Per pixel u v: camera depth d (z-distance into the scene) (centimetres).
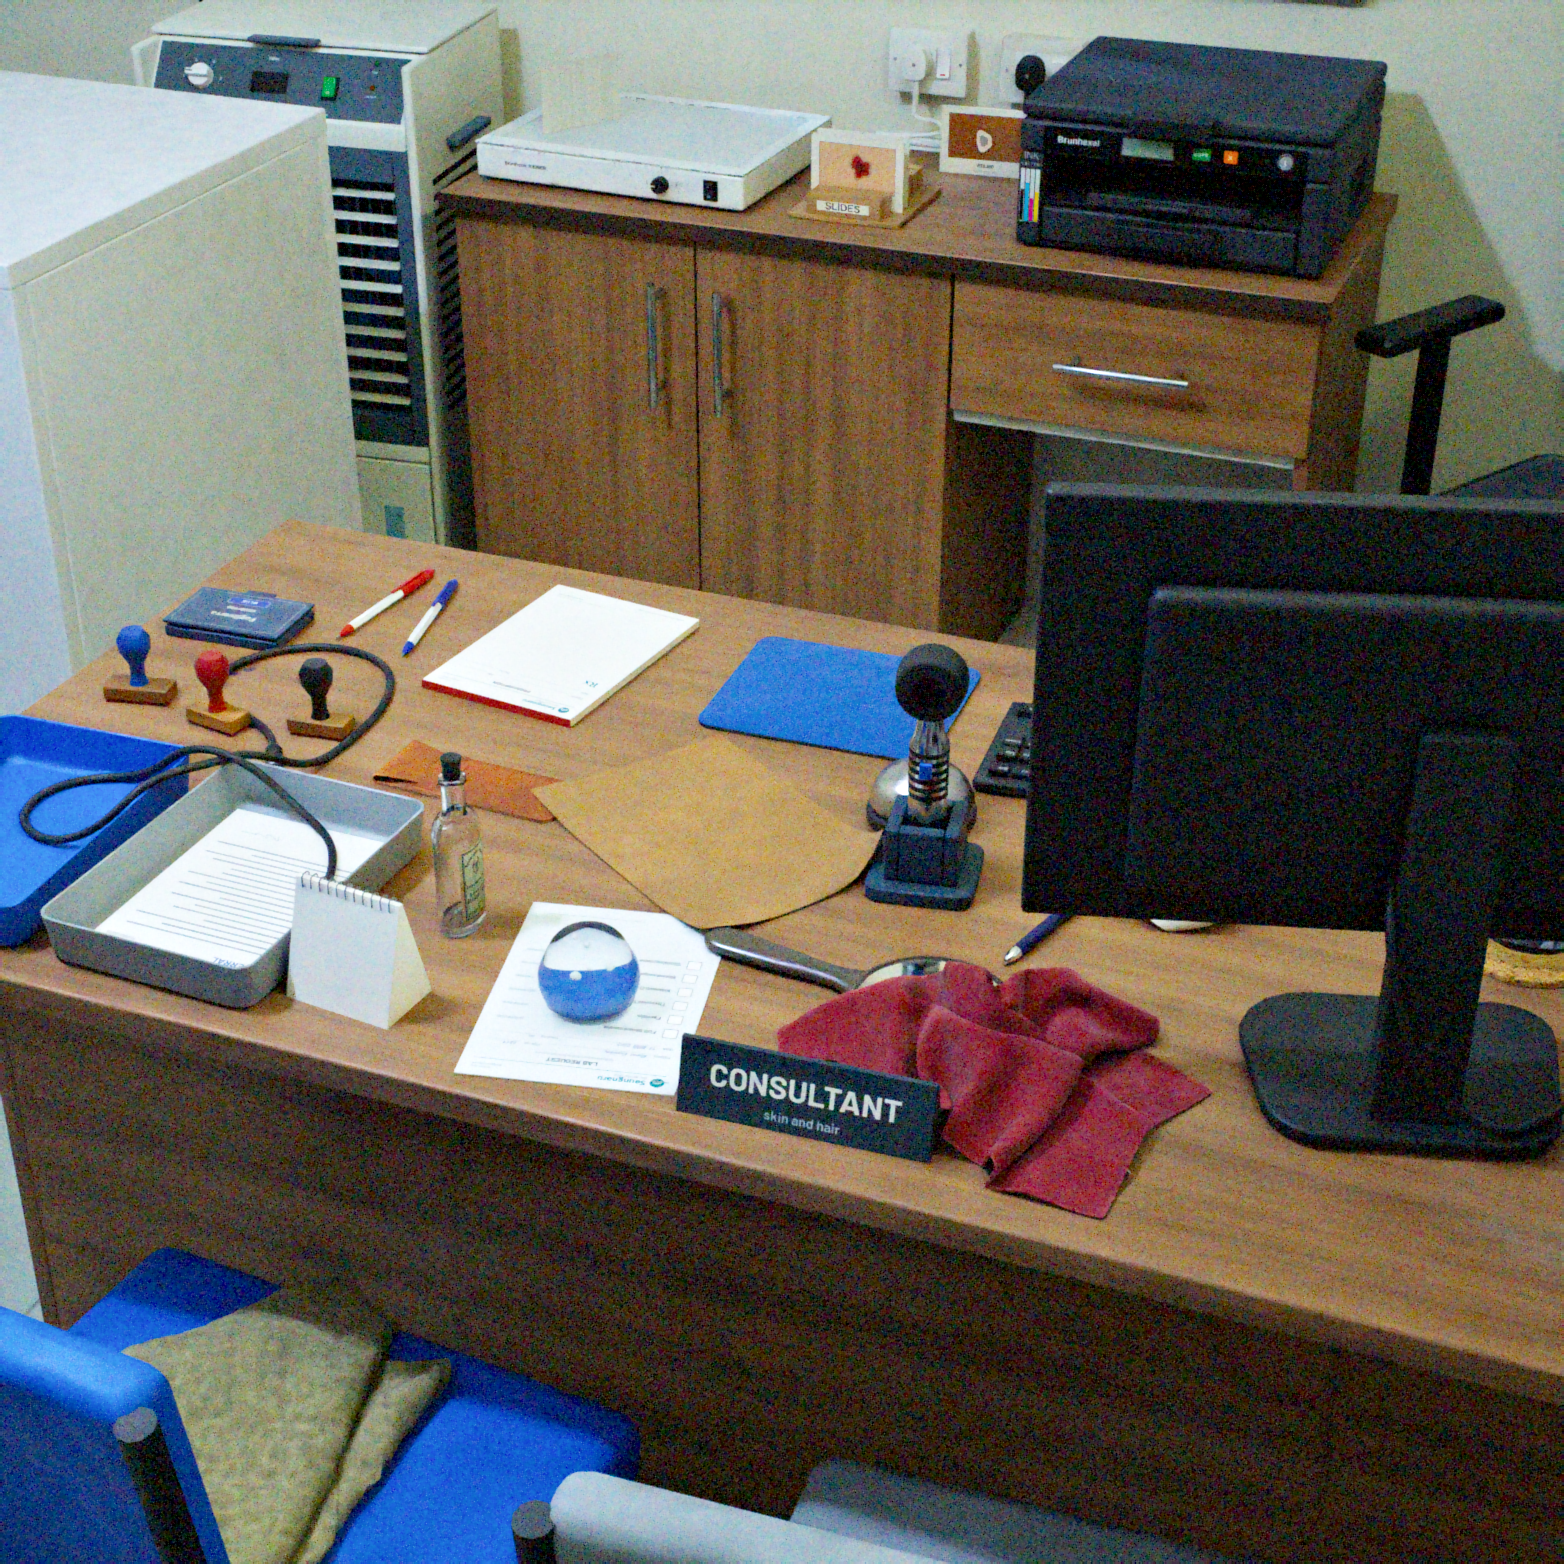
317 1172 203.7
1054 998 167.7
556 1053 168.2
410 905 184.2
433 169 347.5
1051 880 160.0
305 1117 201.2
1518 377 339.5
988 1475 191.3
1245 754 150.7
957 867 183.2
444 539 369.9
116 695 210.7
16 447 263.2
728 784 199.0
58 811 195.5
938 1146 159.9
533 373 344.4
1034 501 371.5
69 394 265.7
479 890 180.0
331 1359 181.4
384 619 224.7
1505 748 146.4
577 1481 120.7
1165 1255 150.9
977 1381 187.2
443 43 346.3
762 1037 170.0
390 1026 171.1
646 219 324.9
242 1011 172.7
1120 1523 188.5
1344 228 311.2
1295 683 147.5
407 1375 183.9
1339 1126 159.4
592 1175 192.2
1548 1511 172.8
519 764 202.1
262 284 296.1
